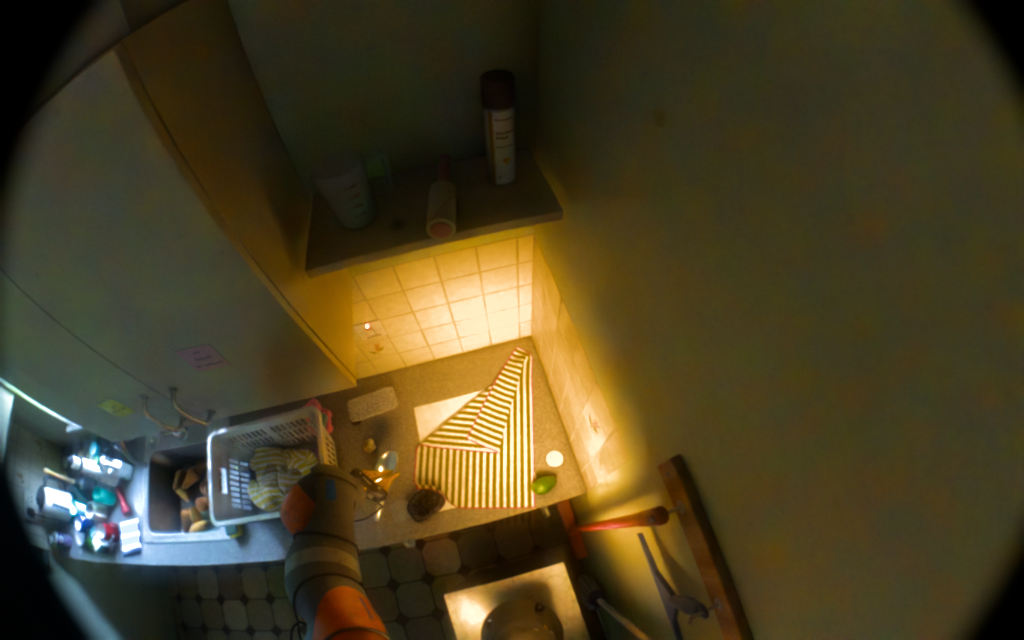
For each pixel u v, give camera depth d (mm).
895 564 161
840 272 199
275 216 514
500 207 659
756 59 205
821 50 154
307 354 609
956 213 112
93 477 885
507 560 1776
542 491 1117
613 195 497
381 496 849
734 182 274
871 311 181
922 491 148
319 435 1033
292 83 495
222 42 341
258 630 1416
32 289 248
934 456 141
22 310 253
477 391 1348
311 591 423
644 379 551
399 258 930
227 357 539
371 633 374
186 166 288
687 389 434
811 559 250
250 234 426
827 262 208
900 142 132
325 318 665
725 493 386
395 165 709
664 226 398
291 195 593
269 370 610
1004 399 96
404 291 1040
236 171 399
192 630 1307
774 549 304
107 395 485
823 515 238
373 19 460
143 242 314
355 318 1067
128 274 333
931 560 132
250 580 1575
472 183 696
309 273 588
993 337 102
